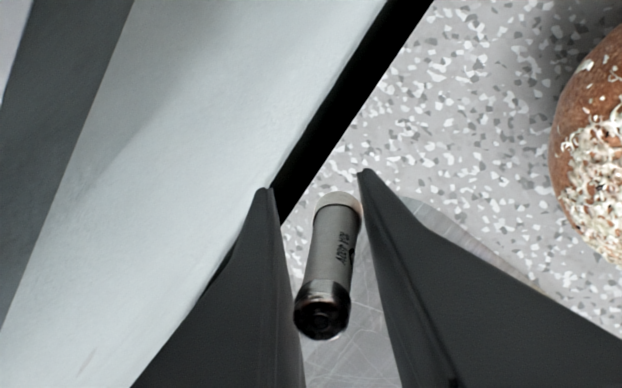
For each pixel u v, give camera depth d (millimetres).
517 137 334
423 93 342
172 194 262
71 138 162
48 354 265
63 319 251
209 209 331
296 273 415
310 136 430
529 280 361
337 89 402
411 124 351
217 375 137
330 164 377
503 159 341
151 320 393
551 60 314
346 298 170
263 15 216
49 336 251
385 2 354
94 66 149
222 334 146
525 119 329
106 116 170
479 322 138
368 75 462
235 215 396
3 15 114
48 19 124
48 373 283
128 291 304
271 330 148
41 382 283
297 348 181
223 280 161
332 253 179
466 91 334
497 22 316
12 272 185
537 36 312
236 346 143
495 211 353
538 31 311
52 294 223
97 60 148
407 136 354
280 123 336
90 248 225
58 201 180
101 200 205
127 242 255
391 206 174
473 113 337
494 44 321
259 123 302
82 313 267
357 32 346
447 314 141
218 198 331
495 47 321
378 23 375
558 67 314
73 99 151
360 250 386
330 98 402
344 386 432
